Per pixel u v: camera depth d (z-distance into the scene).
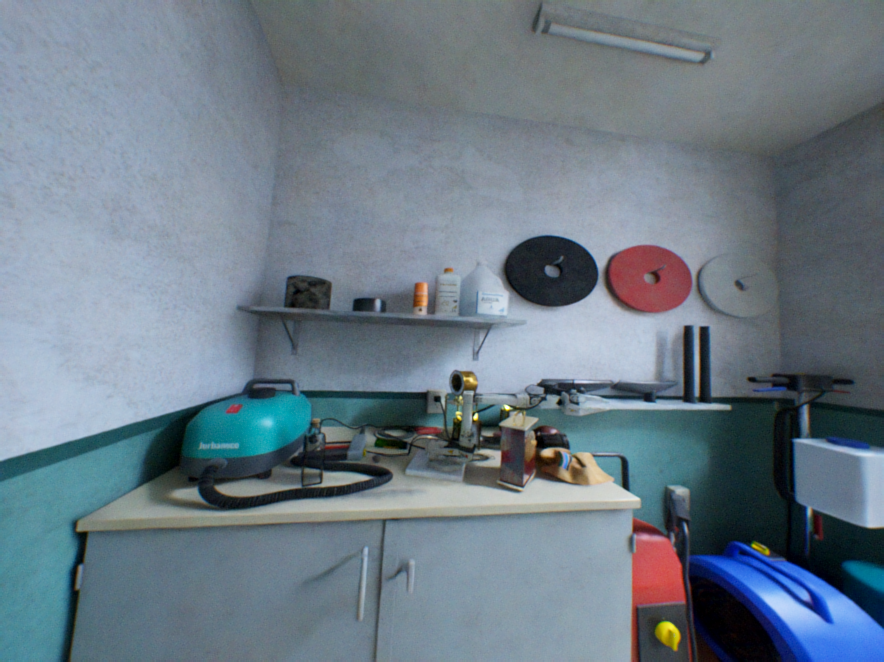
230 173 0.805
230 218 0.820
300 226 1.079
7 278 0.359
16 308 0.369
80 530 0.451
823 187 1.235
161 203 0.581
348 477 0.635
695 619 0.907
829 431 1.170
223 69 0.742
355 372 1.072
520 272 1.154
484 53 0.970
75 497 0.456
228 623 0.480
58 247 0.410
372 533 0.520
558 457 0.703
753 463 1.277
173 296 0.630
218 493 0.501
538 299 1.152
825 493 1.028
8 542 0.377
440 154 1.173
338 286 1.084
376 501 0.539
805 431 1.053
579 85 1.073
